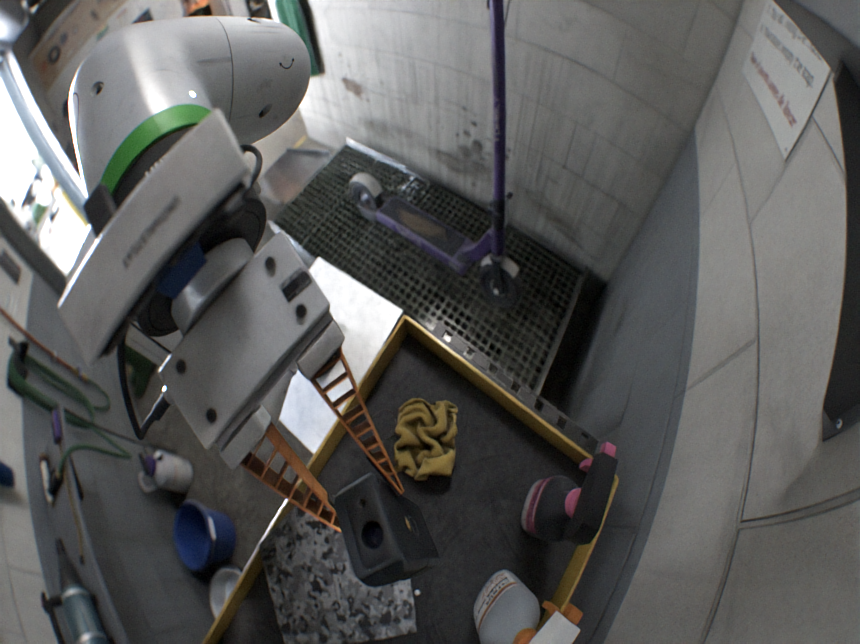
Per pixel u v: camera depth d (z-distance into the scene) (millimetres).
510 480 499
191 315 123
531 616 285
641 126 848
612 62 769
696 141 650
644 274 860
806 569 59
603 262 1396
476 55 1089
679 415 374
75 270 253
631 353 722
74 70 1746
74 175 1991
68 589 212
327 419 736
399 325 567
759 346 226
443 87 1309
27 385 437
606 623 284
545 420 506
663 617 199
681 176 736
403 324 579
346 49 1447
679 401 390
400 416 540
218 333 135
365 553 138
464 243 1368
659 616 205
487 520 476
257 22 179
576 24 758
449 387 570
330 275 902
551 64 927
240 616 400
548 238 1556
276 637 391
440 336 578
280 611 411
